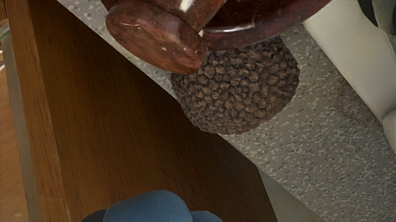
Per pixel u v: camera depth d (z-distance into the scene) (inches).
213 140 29.41
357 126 22.05
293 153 22.23
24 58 20.21
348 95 20.79
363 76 17.62
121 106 23.12
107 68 23.78
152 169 22.61
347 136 22.31
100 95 22.18
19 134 19.37
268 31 12.00
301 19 12.00
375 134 22.63
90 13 16.14
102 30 16.59
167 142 24.92
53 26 21.87
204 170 26.63
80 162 18.86
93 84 22.16
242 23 11.85
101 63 23.57
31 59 20.05
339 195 24.81
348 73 17.41
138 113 24.04
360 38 16.56
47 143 18.39
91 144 19.94
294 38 18.45
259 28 11.90
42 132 18.64
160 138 24.56
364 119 21.87
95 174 19.23
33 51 20.15
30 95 19.45
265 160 22.12
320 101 20.66
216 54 15.81
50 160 18.09
